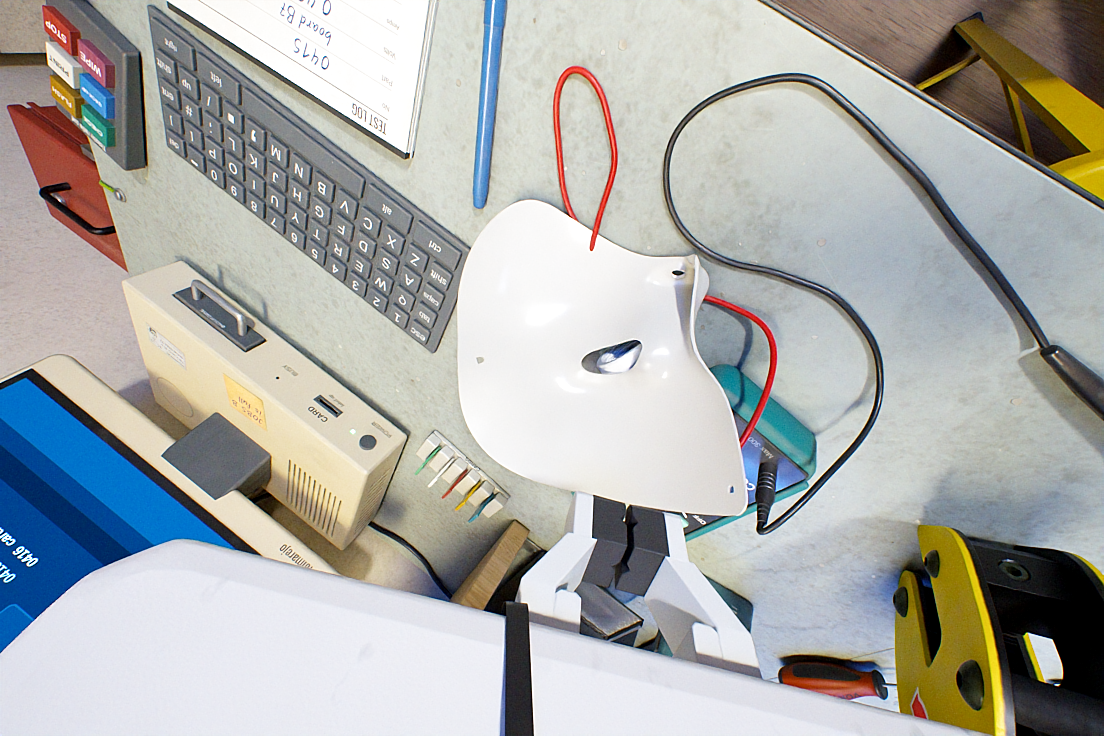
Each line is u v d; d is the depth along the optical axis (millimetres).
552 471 245
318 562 455
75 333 678
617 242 262
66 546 393
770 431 247
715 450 211
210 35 303
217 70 316
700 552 366
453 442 439
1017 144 718
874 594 311
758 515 229
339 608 80
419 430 455
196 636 72
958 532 224
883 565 296
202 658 70
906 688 259
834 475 278
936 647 253
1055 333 196
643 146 230
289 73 291
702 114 211
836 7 728
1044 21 644
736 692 83
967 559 205
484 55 232
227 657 70
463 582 582
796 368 254
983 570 214
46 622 69
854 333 231
